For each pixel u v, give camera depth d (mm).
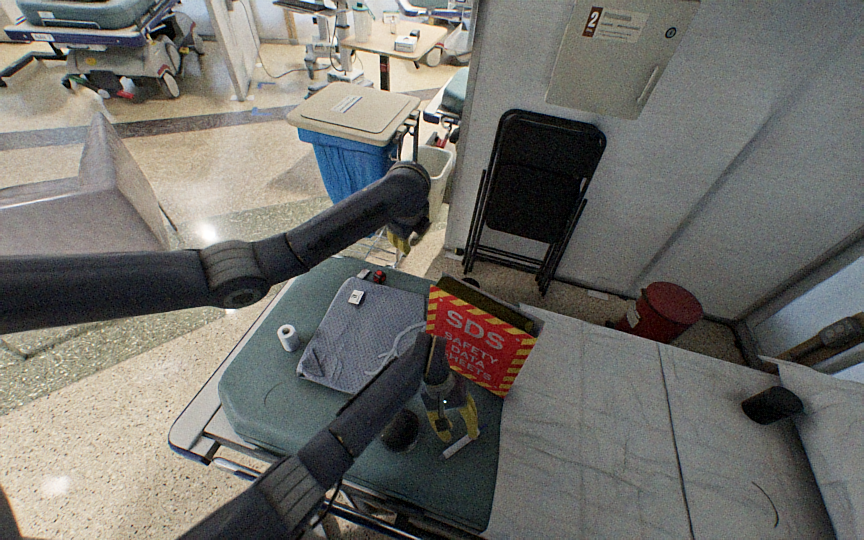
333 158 1550
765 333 1833
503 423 890
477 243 1953
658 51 1122
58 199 1245
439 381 712
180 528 1225
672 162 1510
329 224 609
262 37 4538
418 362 675
